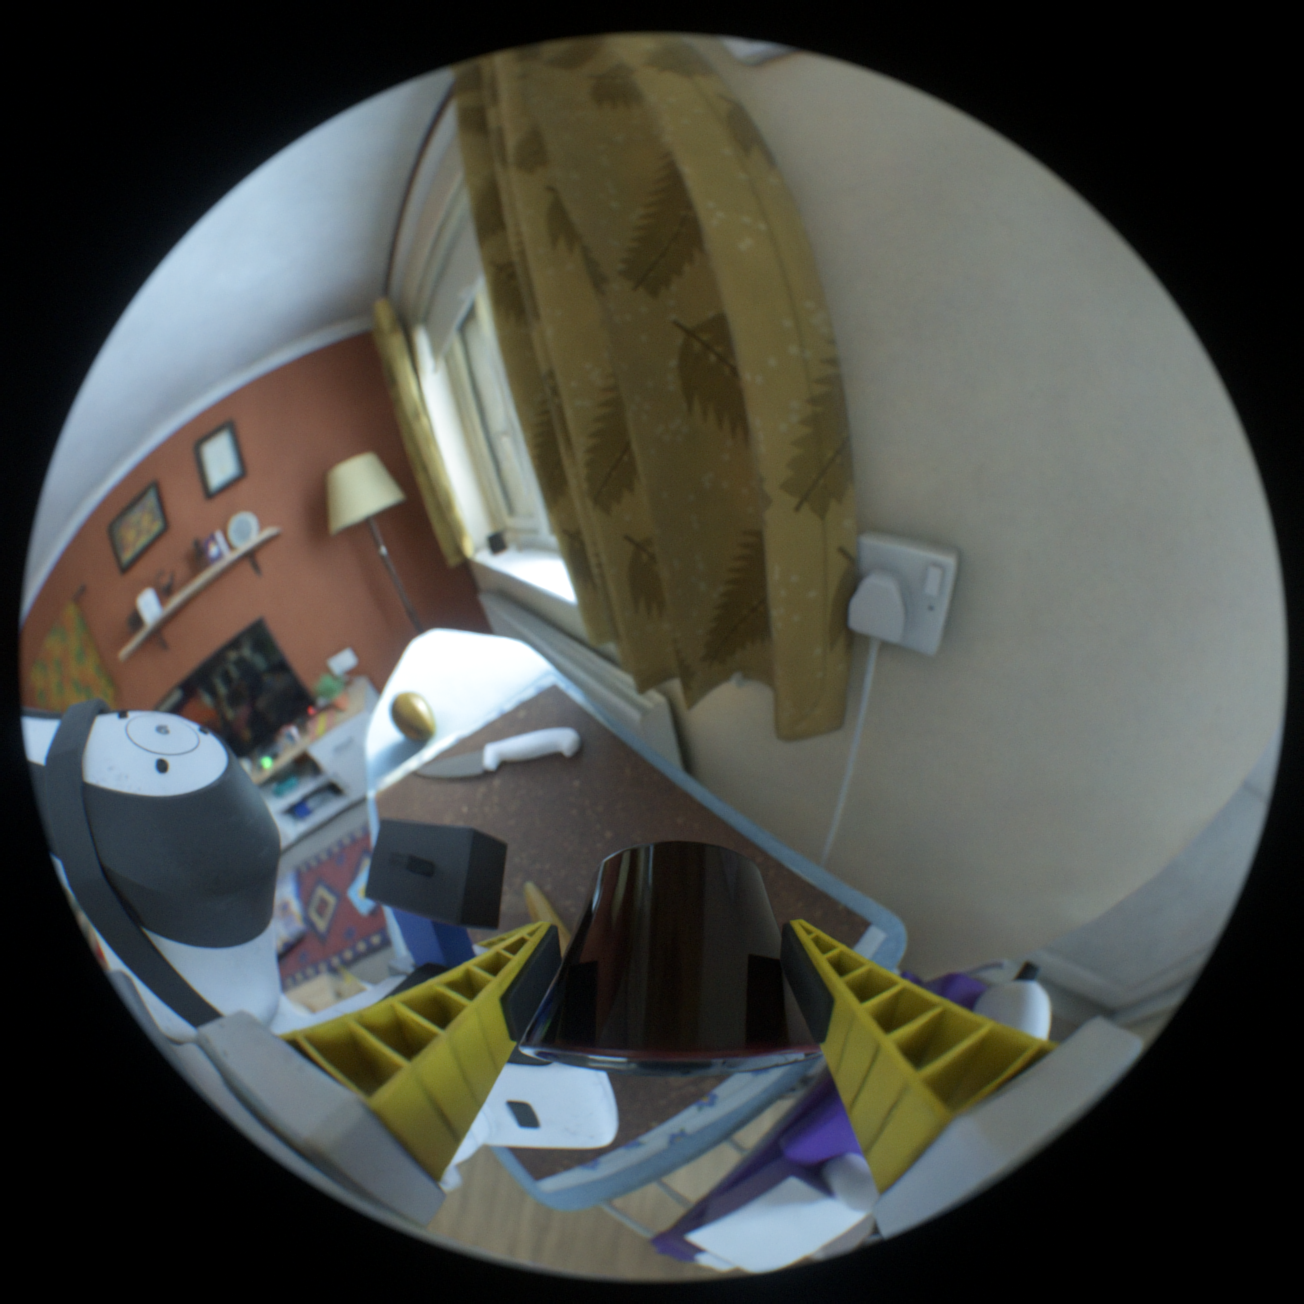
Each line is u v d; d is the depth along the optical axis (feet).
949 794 1.031
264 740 3.850
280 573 3.955
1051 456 0.400
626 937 0.236
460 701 1.892
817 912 0.737
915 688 1.007
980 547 0.659
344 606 4.936
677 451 1.011
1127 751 0.409
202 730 0.204
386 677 5.829
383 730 1.793
